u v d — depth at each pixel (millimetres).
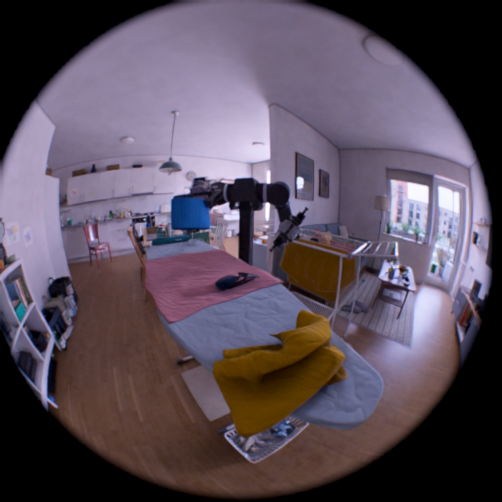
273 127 1676
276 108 1575
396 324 1036
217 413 572
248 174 5403
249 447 306
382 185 2168
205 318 331
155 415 461
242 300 406
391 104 642
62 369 357
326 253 855
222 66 824
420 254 1634
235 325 313
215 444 346
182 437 356
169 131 2298
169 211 4037
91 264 2432
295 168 2014
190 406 599
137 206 3616
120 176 2895
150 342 1086
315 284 941
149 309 1534
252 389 166
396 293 1348
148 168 3266
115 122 1394
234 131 2591
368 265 2705
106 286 1826
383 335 978
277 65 772
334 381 143
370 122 1275
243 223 756
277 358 168
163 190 3661
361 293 1797
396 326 1009
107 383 539
